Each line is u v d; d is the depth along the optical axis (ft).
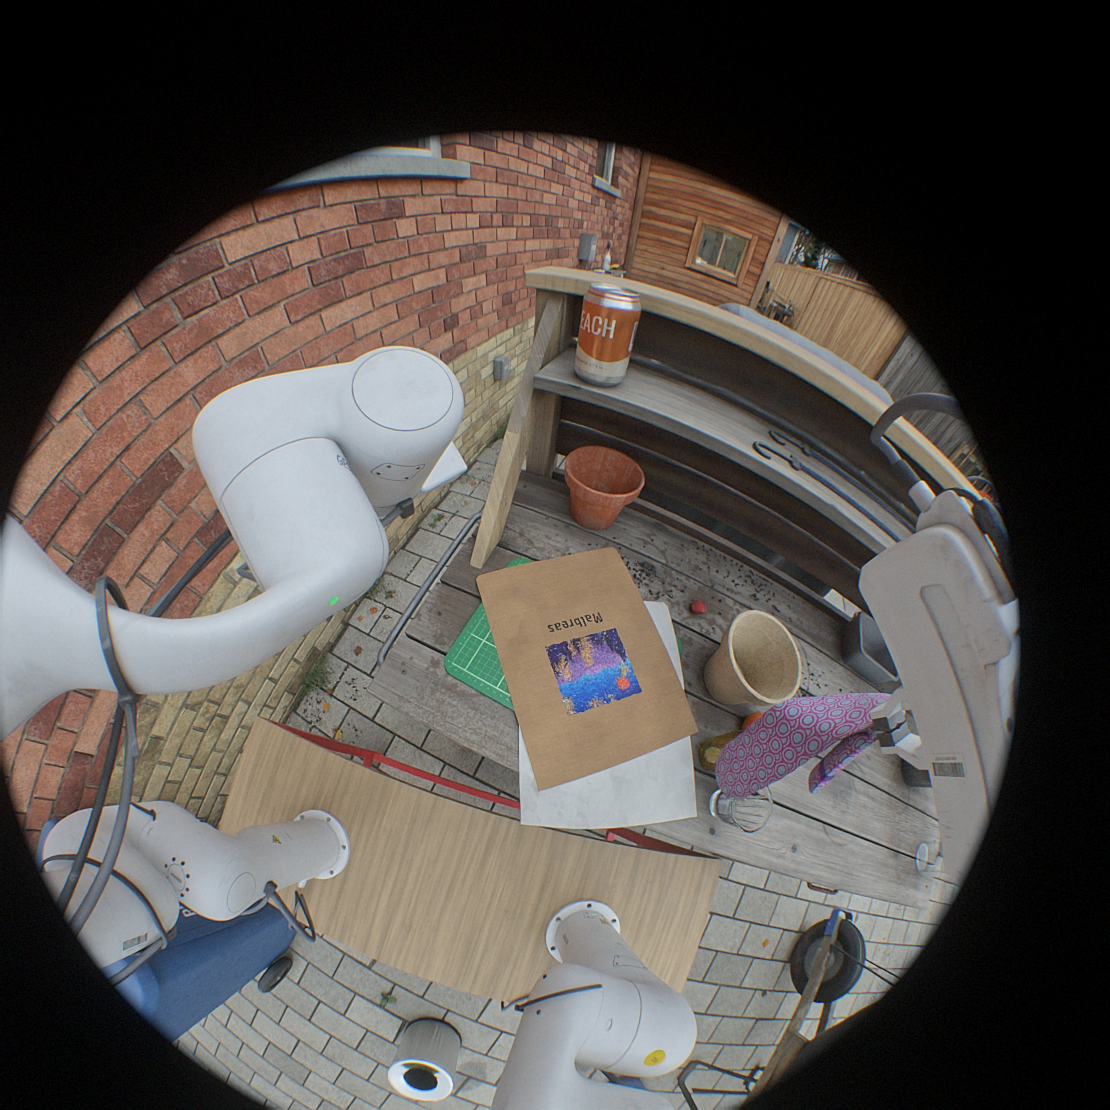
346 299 2.081
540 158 2.014
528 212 2.873
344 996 2.836
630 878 1.537
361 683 4.566
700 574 1.726
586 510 1.676
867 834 1.111
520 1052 0.506
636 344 1.133
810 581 4.221
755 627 1.310
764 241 4.342
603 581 1.678
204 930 1.519
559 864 1.583
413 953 1.370
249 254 1.066
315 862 1.299
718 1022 2.524
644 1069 0.458
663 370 1.187
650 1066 0.458
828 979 1.964
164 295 0.811
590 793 1.302
